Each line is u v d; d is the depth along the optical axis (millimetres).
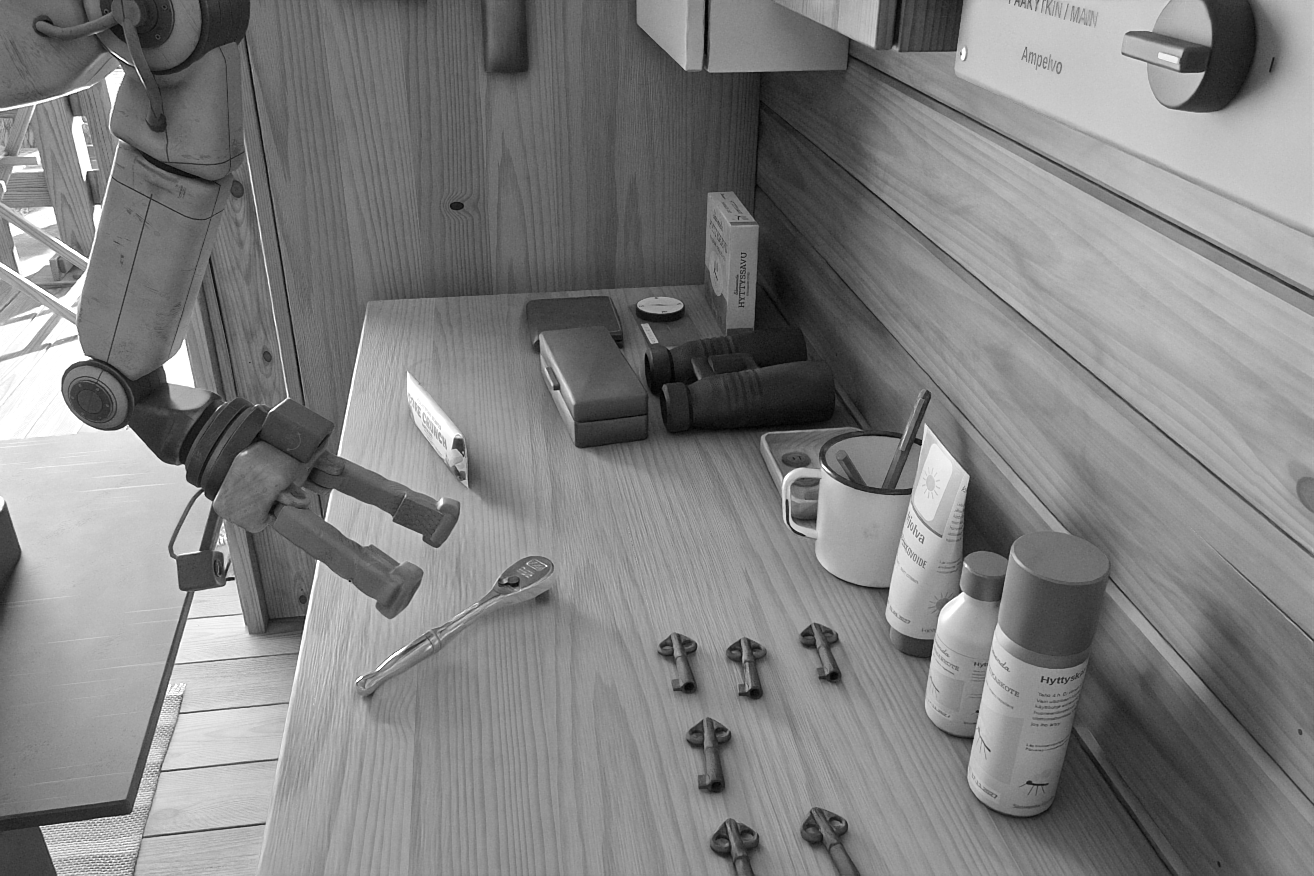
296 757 623
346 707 660
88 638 774
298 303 1282
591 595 760
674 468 917
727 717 654
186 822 1695
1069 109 520
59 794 647
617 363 995
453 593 761
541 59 1197
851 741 637
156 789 1754
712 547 814
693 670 691
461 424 985
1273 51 386
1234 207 479
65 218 3853
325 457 741
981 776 588
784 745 634
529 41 1186
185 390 708
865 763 622
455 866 557
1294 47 376
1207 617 517
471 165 1238
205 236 640
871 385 955
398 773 613
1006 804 582
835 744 635
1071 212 612
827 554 778
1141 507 565
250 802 1731
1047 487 660
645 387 1055
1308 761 458
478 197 1256
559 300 1208
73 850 1641
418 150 1221
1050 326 643
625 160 1263
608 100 1228
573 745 633
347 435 965
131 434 1044
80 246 3905
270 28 1140
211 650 2058
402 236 1264
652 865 558
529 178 1255
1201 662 524
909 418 791
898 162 858
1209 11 394
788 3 825
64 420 2880
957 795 601
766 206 1264
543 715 655
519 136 1232
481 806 592
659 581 775
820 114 1043
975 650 607
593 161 1258
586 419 934
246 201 1761
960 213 754
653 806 593
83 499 939
